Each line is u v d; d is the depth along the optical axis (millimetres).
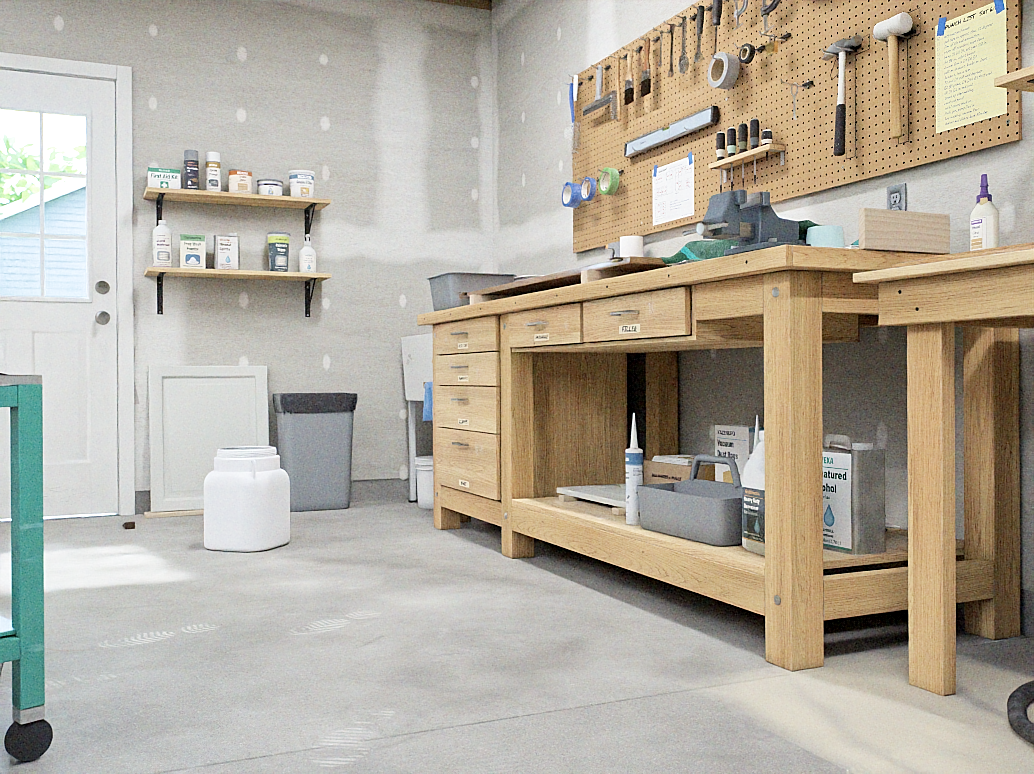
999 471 2376
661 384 3727
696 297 2440
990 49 2457
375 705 1927
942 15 2593
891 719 1828
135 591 2983
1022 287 1742
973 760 1634
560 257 4680
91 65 4597
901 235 2178
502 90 5293
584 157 4402
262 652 2307
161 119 4736
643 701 1941
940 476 1958
